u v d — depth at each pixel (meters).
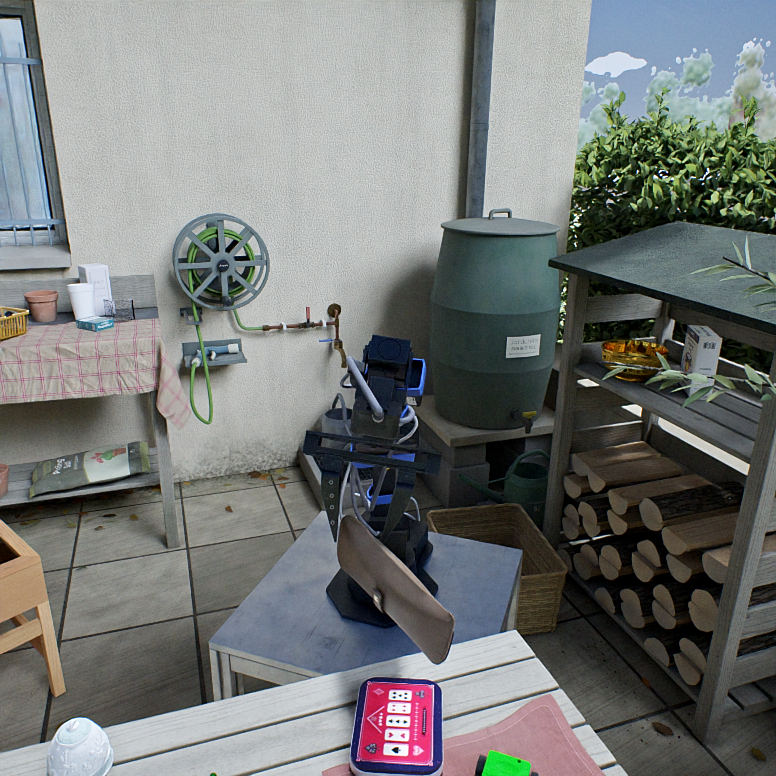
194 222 2.660
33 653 2.035
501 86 2.965
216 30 2.535
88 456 2.606
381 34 2.731
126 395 2.869
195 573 2.426
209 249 2.591
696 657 1.781
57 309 2.592
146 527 2.710
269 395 3.082
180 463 3.048
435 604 0.643
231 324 2.917
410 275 3.116
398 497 0.713
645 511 1.889
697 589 1.757
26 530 2.677
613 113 3.369
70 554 2.527
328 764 0.857
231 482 3.079
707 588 1.749
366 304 3.092
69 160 2.516
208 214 2.668
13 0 2.462
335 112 2.772
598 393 2.270
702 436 1.676
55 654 1.841
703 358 1.850
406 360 0.746
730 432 1.681
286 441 3.185
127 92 2.505
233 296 2.849
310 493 2.992
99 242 2.641
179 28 2.493
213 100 2.609
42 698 1.872
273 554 2.543
